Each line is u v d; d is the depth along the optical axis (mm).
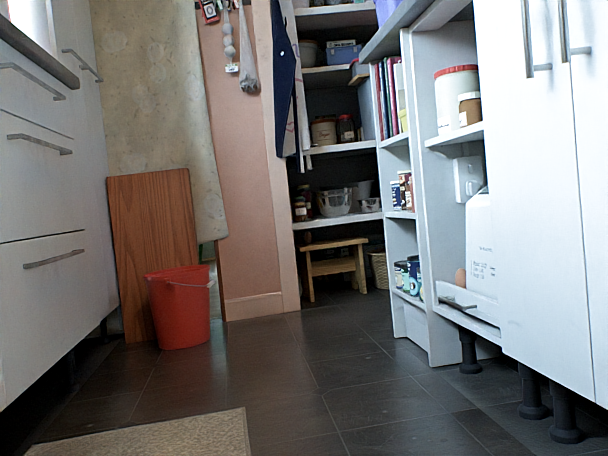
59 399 1736
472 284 1376
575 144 825
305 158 2748
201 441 1270
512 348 1087
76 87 1845
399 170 1902
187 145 2541
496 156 1068
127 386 1779
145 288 2390
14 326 1194
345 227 3448
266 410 1423
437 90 1447
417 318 1787
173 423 1400
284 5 2587
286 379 1644
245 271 2582
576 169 828
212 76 2528
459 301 1386
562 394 1070
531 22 903
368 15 2873
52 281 1464
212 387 1659
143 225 2378
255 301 2582
